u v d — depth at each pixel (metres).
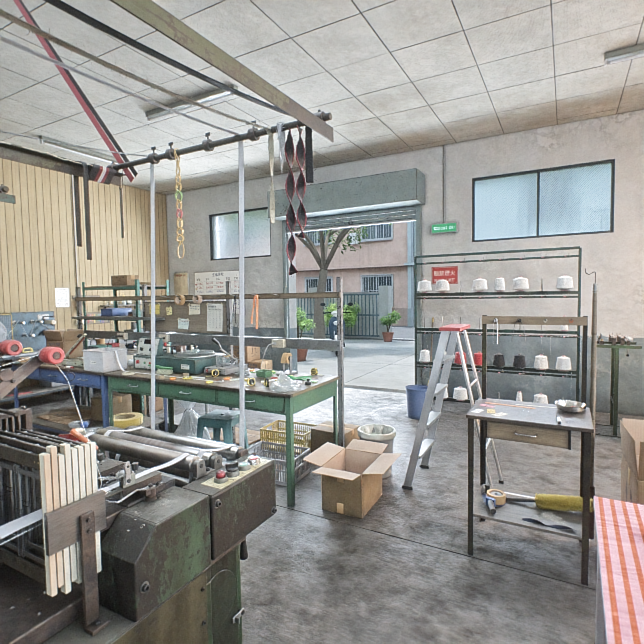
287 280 7.386
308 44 3.552
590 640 1.849
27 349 6.278
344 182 6.343
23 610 0.841
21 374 0.826
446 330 3.144
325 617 2.006
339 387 3.678
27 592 0.893
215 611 1.138
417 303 6.263
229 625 1.194
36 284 6.571
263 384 3.337
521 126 5.391
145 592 0.869
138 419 4.467
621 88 4.421
